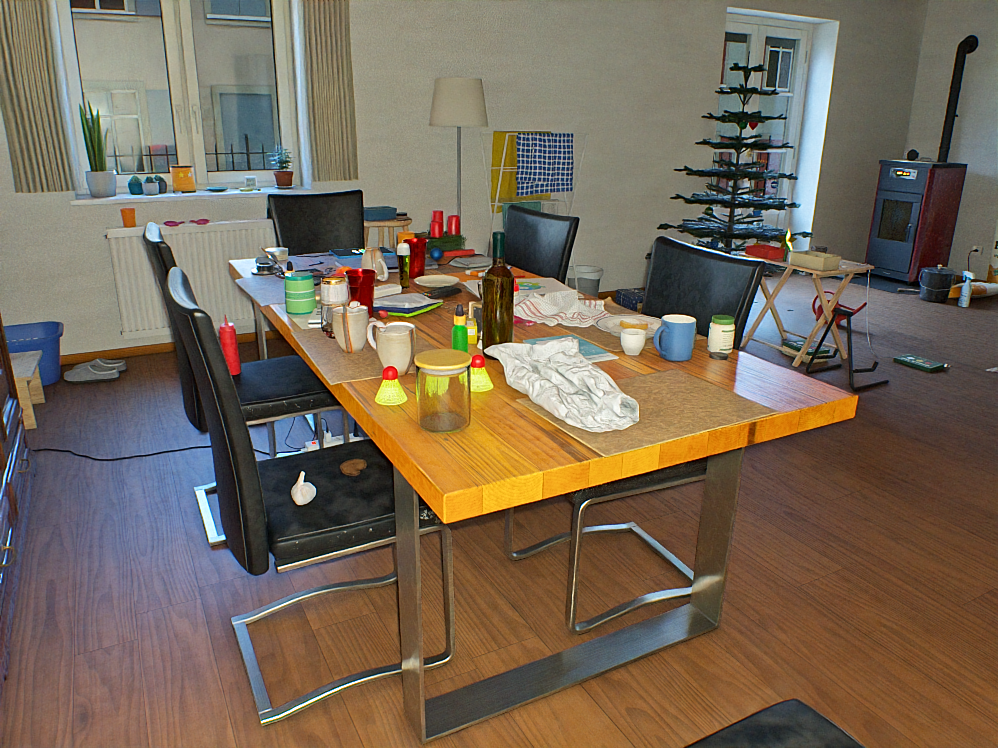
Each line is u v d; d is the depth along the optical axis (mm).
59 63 3493
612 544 2376
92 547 2304
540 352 1634
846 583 2180
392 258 2834
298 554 1545
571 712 1695
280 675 1792
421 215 4712
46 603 2031
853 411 1552
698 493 2706
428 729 1623
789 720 1068
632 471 1291
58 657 1827
